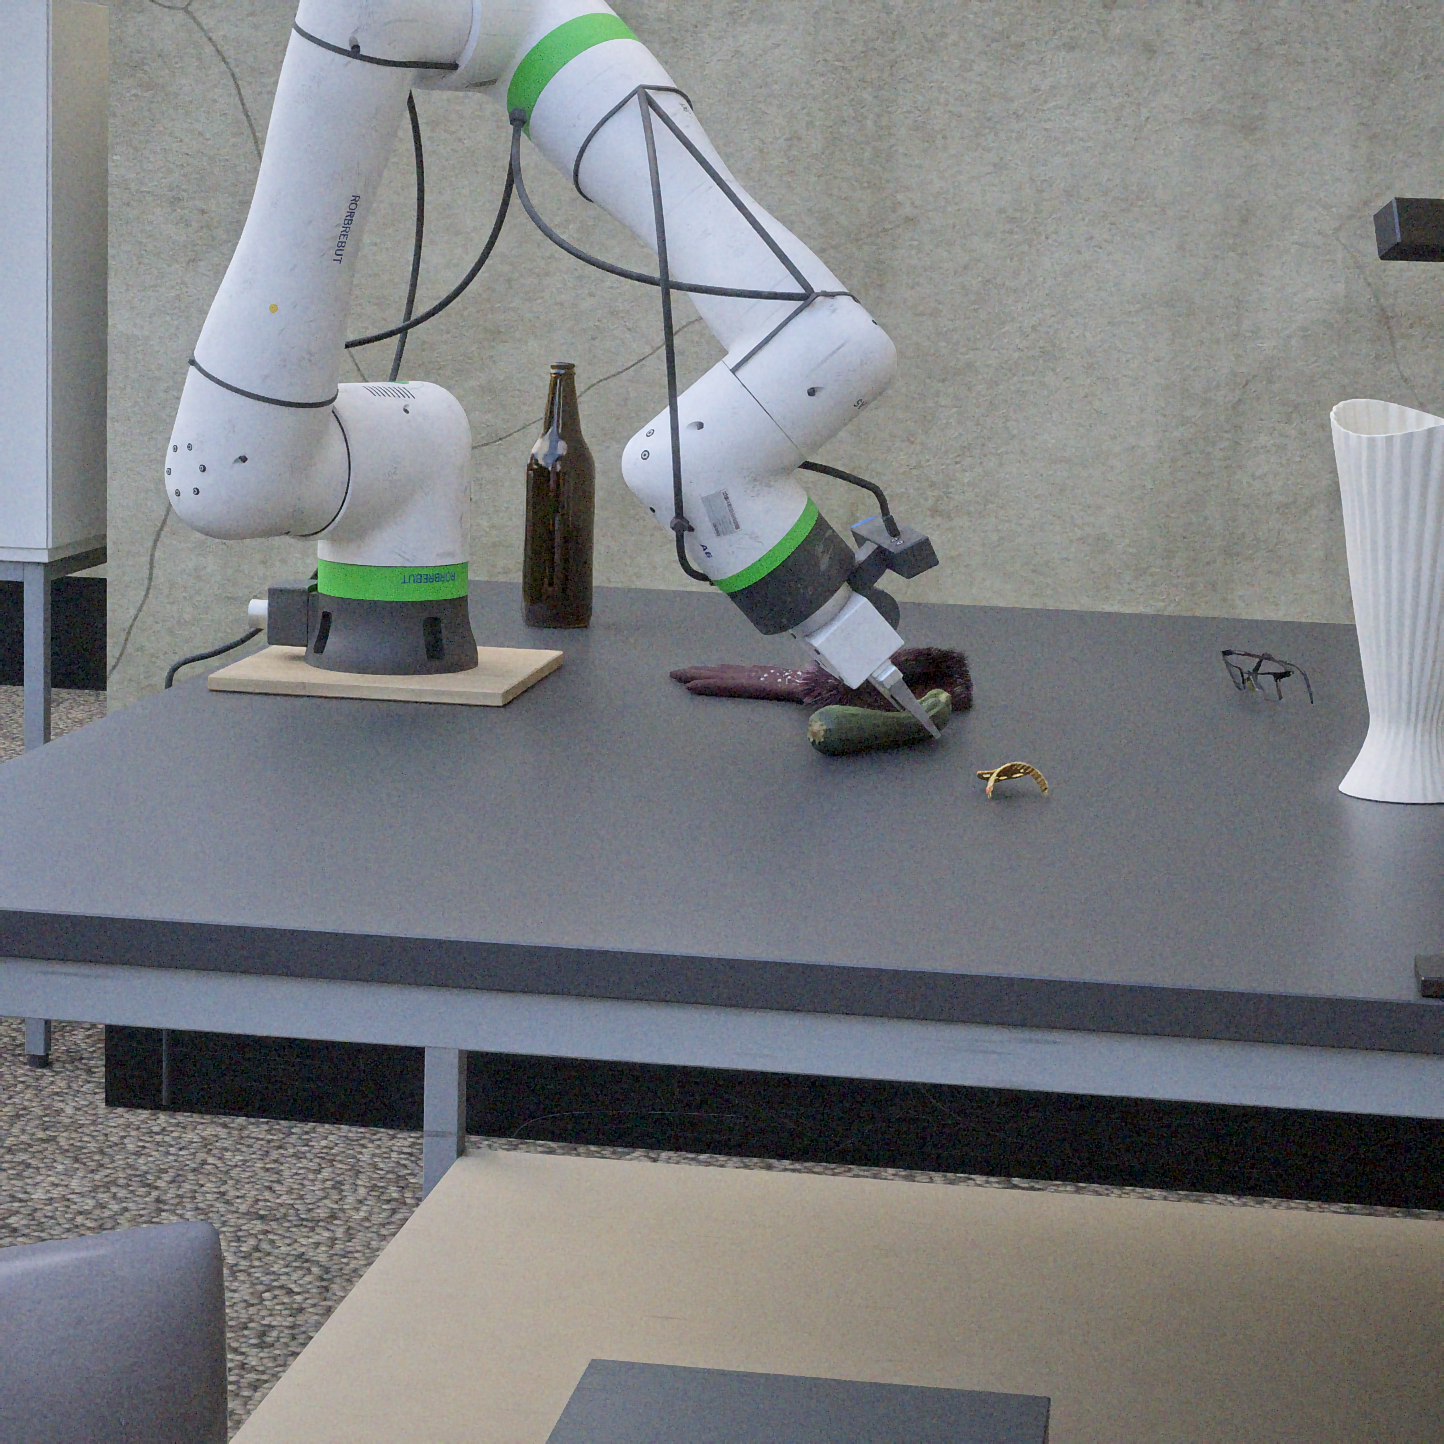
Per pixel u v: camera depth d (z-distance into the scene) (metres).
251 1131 4.623
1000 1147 4.517
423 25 2.590
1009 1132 4.511
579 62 2.646
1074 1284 3.373
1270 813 2.409
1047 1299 3.324
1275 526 4.327
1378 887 2.155
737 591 2.589
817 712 2.591
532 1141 4.620
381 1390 3.012
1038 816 2.368
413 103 2.818
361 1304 3.242
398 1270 3.348
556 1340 3.159
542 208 4.421
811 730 2.587
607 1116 4.602
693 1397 2.711
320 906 1.996
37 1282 1.852
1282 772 2.588
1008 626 3.432
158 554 4.584
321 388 2.698
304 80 2.588
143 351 4.542
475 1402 2.990
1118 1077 1.888
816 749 2.594
